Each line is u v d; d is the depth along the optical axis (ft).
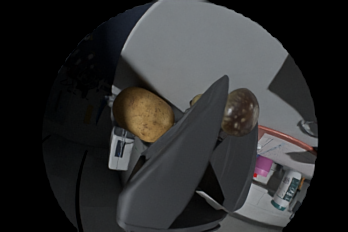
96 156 5.782
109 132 8.371
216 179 0.203
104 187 3.531
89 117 5.615
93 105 5.704
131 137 1.444
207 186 0.224
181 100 0.337
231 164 0.180
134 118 0.259
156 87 0.282
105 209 2.132
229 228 0.665
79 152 4.111
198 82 0.178
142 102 0.255
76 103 3.698
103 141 7.944
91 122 6.096
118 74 0.211
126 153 1.396
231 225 0.731
